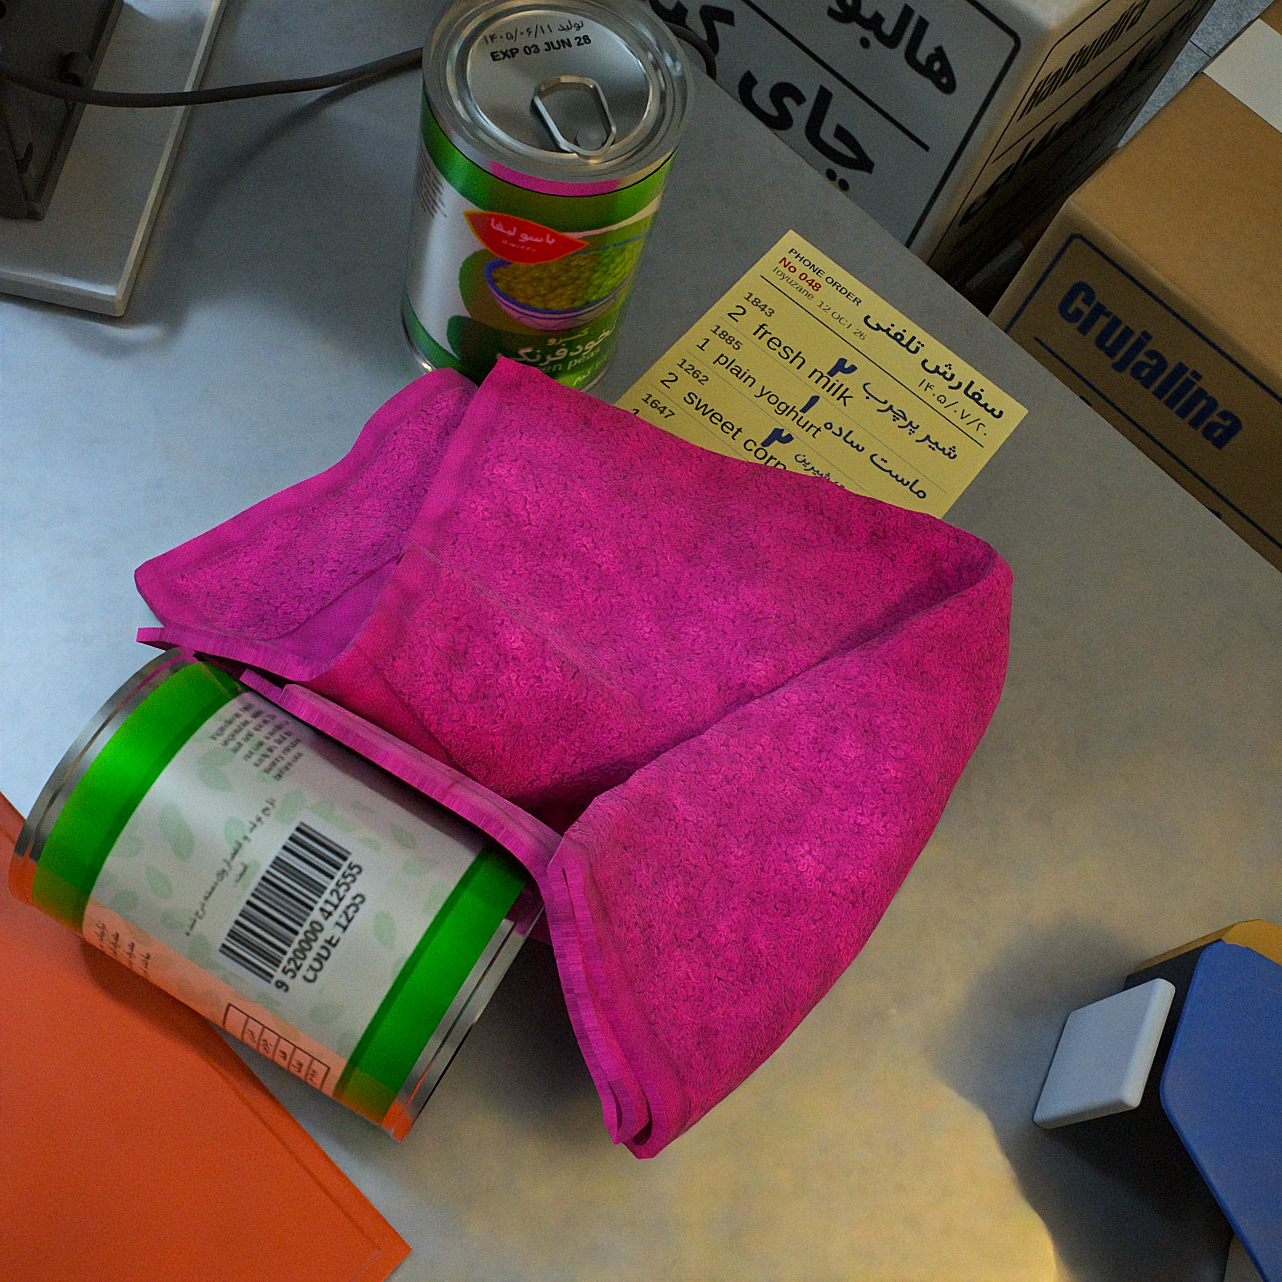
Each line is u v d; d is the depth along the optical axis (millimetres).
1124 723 482
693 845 386
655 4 680
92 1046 385
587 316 449
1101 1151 424
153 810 343
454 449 442
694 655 431
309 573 435
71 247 469
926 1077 423
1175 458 630
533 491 441
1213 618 505
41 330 468
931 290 540
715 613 441
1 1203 367
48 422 456
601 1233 391
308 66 529
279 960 340
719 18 658
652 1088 349
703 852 387
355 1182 385
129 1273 365
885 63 612
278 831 345
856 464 503
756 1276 394
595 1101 404
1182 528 518
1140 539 512
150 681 358
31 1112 376
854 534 461
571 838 351
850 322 526
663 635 433
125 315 475
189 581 438
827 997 427
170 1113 382
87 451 454
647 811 381
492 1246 385
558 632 421
